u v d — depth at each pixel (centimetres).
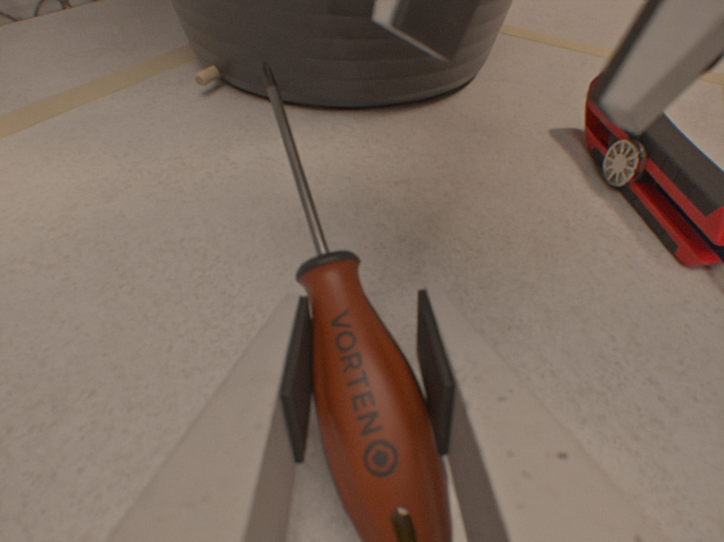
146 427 12.2
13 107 24.5
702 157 18.4
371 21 20.6
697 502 11.5
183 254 17.1
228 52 24.0
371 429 7.9
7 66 28.3
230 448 5.6
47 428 12.1
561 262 17.8
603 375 14.1
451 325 8.0
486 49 27.4
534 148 24.2
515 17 41.4
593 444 12.5
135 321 14.7
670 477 12.0
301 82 23.8
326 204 19.7
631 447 12.5
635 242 18.9
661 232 19.0
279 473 6.5
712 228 16.4
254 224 18.5
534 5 44.6
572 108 28.0
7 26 33.3
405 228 18.8
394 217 19.3
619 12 44.4
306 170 21.6
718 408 13.5
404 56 22.8
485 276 17.0
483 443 5.5
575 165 23.1
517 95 29.0
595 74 32.3
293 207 19.5
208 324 14.8
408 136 24.4
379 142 23.8
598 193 21.4
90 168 20.8
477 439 5.6
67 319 14.6
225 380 6.9
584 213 20.2
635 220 20.0
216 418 6.1
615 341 15.1
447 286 16.6
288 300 9.2
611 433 12.8
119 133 23.1
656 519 11.2
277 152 22.6
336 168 21.8
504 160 23.1
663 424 13.0
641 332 15.5
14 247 16.9
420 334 9.4
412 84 24.7
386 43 21.8
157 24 35.2
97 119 24.1
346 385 8.3
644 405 13.5
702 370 14.5
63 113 24.3
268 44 22.2
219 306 15.3
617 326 15.6
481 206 20.2
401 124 25.4
